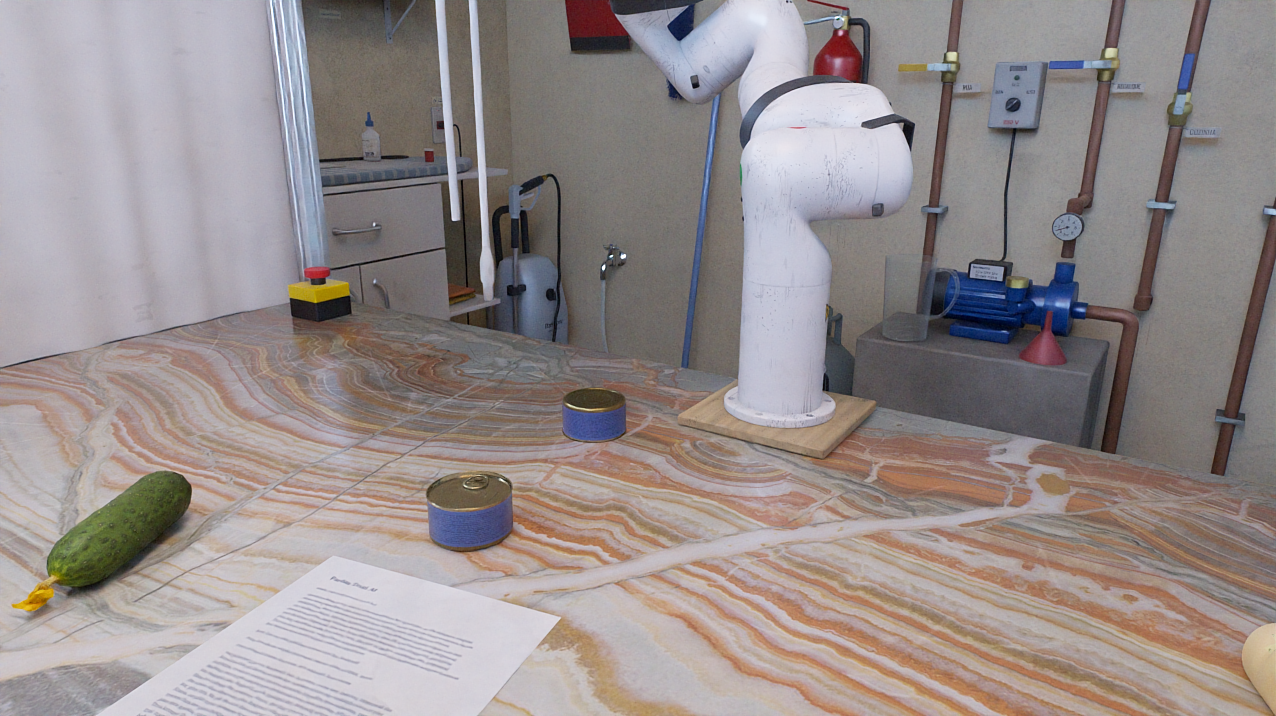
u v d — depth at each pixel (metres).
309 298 1.375
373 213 2.266
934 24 2.281
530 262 2.966
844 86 0.953
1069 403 1.947
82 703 0.533
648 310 3.035
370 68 2.634
